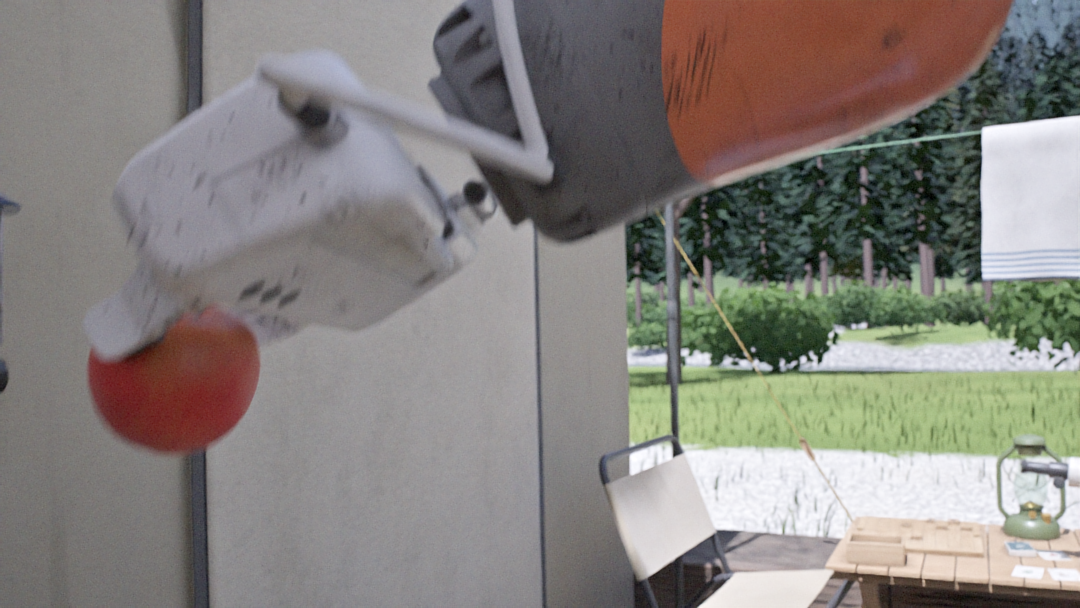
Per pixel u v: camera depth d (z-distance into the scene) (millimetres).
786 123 294
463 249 379
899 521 2360
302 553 1426
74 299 1104
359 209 238
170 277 232
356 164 238
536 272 2222
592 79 278
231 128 234
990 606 2371
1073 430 7197
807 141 308
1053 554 2017
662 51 275
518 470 2097
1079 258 2066
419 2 1792
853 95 292
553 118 281
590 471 2526
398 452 1675
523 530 2108
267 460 1368
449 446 1833
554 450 2316
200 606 1237
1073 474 1902
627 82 278
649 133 286
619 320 2761
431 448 1773
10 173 1030
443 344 1828
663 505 2382
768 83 281
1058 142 2087
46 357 1066
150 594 1183
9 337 1026
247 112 236
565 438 2381
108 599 1124
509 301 2088
